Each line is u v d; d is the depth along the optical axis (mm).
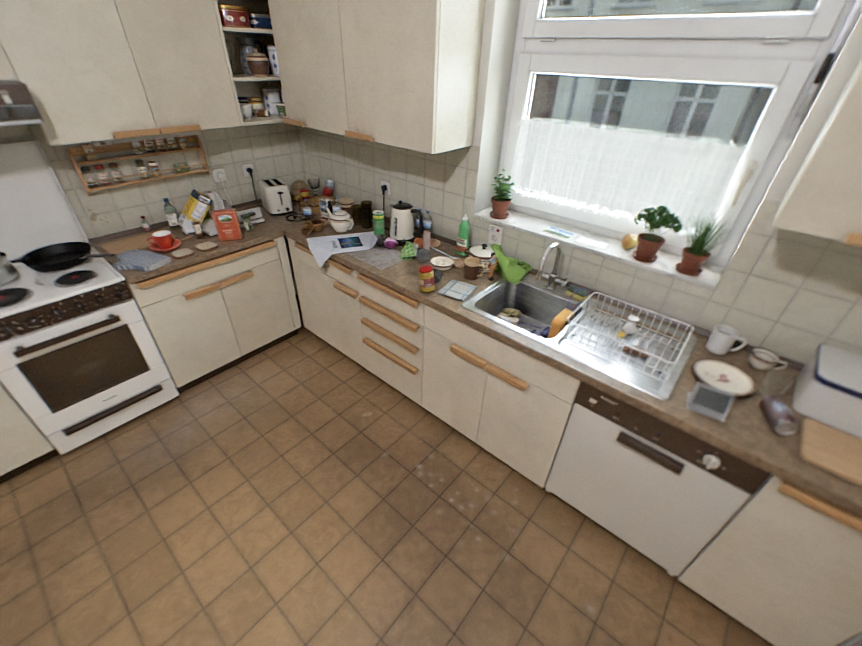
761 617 1401
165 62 1938
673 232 1727
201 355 2426
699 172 1578
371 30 1749
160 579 1626
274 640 1469
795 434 1228
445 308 1788
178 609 1542
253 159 2767
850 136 962
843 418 1228
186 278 2174
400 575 1661
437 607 1569
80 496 1914
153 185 2378
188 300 2230
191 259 2135
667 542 1542
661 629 1529
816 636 1294
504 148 2125
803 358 1478
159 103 1983
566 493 1810
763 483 1218
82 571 1644
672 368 1416
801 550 1208
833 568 1168
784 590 1300
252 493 1948
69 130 1777
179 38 1942
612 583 1657
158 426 2274
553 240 1938
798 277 1389
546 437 1736
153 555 1702
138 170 2264
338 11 1825
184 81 2025
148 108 1958
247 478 2015
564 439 1675
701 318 1652
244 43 2342
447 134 1842
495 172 2199
